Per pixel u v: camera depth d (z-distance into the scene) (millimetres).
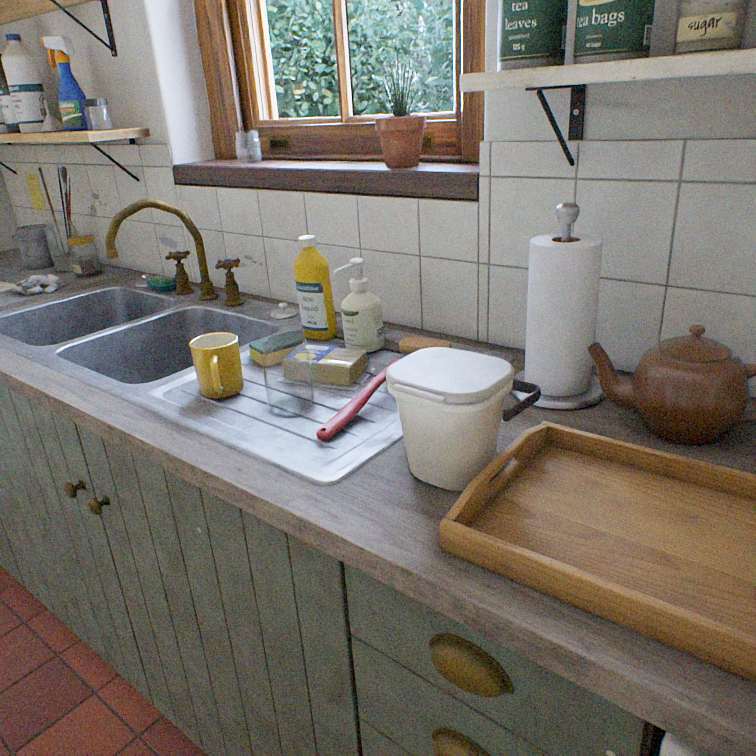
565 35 849
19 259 2169
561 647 544
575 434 803
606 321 1038
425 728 774
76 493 1217
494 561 623
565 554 636
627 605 547
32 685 1645
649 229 947
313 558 802
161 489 1017
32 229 1968
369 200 1262
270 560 873
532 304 928
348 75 1411
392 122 1189
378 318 1181
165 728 1507
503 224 1095
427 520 714
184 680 1256
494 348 1177
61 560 1506
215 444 903
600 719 586
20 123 1796
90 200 1948
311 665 903
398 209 1225
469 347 1178
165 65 1565
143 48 1551
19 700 1605
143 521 1109
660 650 534
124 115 1699
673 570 607
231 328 1481
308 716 965
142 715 1543
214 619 1062
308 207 1375
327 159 1472
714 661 515
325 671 883
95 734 1504
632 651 534
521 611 582
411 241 1231
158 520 1067
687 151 880
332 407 994
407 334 1262
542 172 1020
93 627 1530
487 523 688
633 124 921
